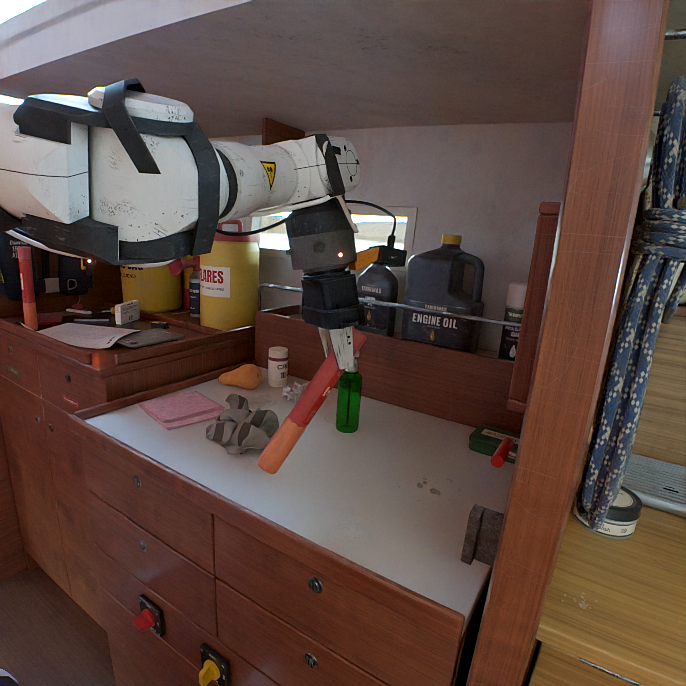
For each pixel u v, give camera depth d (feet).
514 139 3.480
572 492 1.218
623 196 1.021
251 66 2.690
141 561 2.843
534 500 1.272
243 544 2.207
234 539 2.240
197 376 3.781
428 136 3.863
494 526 1.431
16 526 4.923
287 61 2.563
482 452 2.882
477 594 1.715
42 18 2.704
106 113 0.931
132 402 3.263
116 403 3.149
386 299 3.851
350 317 1.810
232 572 2.306
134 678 3.336
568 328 1.143
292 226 1.808
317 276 1.852
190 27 2.150
